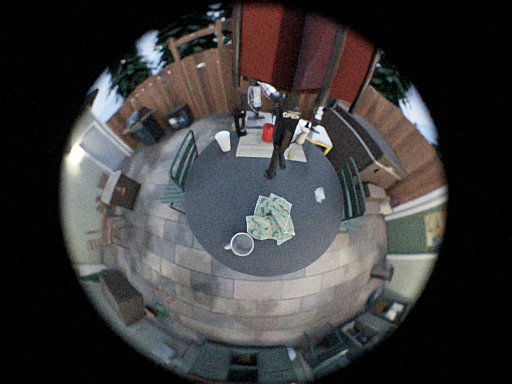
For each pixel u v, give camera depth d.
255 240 0.383
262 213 0.418
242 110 0.439
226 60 0.755
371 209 0.924
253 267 0.340
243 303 0.727
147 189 1.269
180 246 0.962
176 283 0.756
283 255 0.357
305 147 0.596
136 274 0.648
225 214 0.423
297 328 0.502
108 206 0.957
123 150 1.426
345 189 0.465
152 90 0.803
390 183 0.765
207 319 0.577
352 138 0.824
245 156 0.549
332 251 0.931
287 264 0.342
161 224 1.050
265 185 0.477
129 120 0.818
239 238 0.379
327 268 0.851
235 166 0.521
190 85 1.133
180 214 1.125
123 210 1.077
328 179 0.498
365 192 0.926
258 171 0.508
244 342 0.411
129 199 1.017
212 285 0.806
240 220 0.414
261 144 0.588
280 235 0.363
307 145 0.607
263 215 0.416
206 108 1.849
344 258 0.870
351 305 0.491
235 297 0.758
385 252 0.726
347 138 0.917
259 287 0.816
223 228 0.400
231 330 0.522
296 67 0.079
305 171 0.514
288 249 0.366
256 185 0.477
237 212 0.427
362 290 0.562
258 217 0.383
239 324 0.580
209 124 1.934
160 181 1.326
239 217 0.419
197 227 0.398
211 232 0.392
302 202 0.445
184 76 0.874
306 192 0.465
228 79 1.185
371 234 0.941
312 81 0.065
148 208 1.131
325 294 0.699
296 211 0.428
